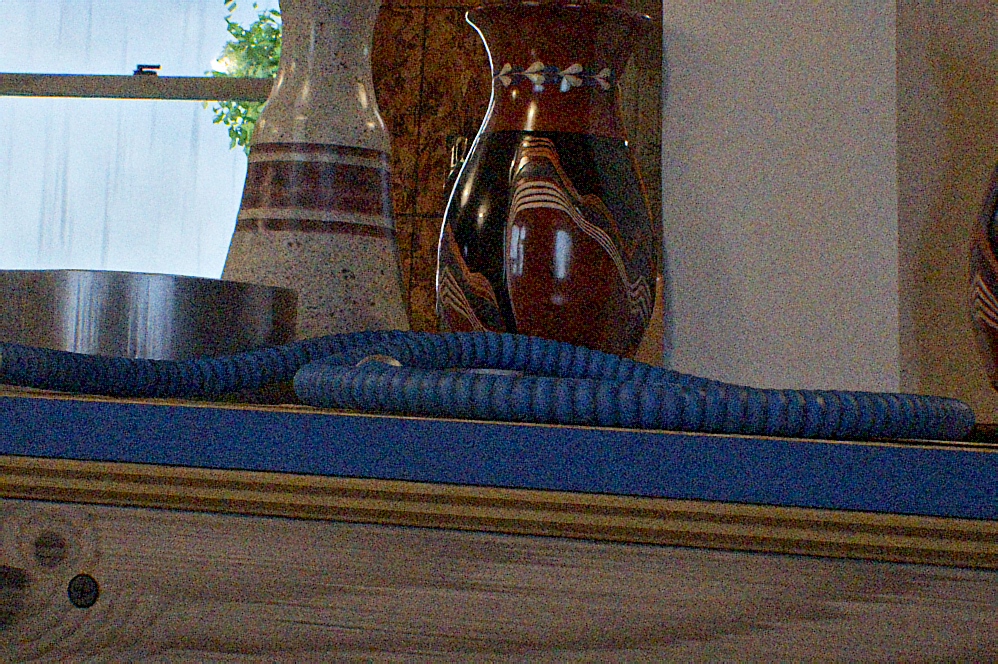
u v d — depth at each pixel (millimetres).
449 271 1007
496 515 632
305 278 1045
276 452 667
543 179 988
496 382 722
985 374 993
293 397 1036
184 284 901
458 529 639
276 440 667
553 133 996
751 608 609
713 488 625
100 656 670
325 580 648
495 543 633
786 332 975
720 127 998
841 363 955
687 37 1012
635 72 4321
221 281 909
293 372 918
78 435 688
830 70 962
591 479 636
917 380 950
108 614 669
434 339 908
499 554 632
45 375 800
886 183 945
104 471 671
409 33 4497
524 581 629
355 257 1054
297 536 651
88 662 671
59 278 900
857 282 950
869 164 950
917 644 595
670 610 616
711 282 998
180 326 900
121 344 895
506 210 988
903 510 609
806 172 969
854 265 951
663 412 708
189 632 661
